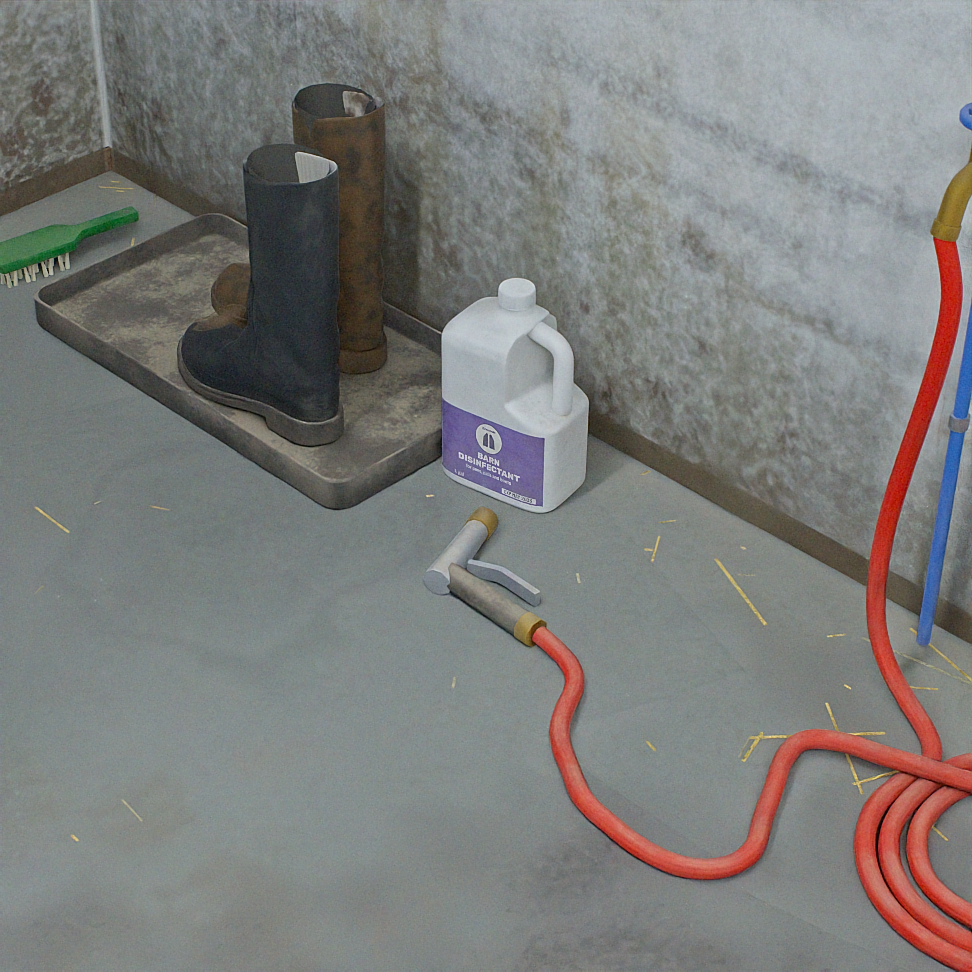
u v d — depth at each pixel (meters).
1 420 2.808
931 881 2.154
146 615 2.500
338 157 2.686
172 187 3.234
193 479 2.709
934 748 2.305
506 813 2.253
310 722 2.360
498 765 2.309
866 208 2.304
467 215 2.777
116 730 2.347
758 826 2.212
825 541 2.565
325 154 2.693
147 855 2.201
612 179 2.559
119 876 2.178
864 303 2.362
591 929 2.128
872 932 2.128
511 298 2.544
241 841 2.218
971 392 2.273
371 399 2.831
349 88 2.736
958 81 2.151
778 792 2.255
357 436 2.765
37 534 2.619
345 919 2.136
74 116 3.241
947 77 2.158
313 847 2.212
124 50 3.170
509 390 2.581
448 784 2.286
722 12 2.330
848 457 2.479
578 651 2.456
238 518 2.647
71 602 2.518
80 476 2.712
